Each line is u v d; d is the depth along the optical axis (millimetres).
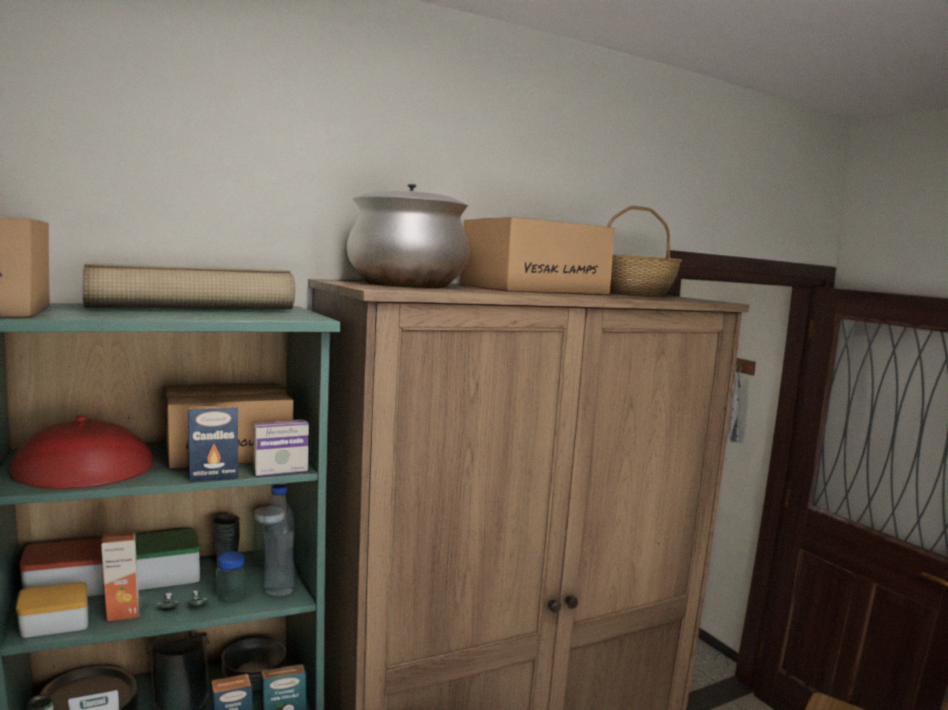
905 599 2533
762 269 2728
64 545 1655
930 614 2434
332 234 1917
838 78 2297
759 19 1839
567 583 1873
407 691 1700
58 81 1541
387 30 1887
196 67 1679
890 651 2573
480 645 1780
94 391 1688
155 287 1549
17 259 1265
